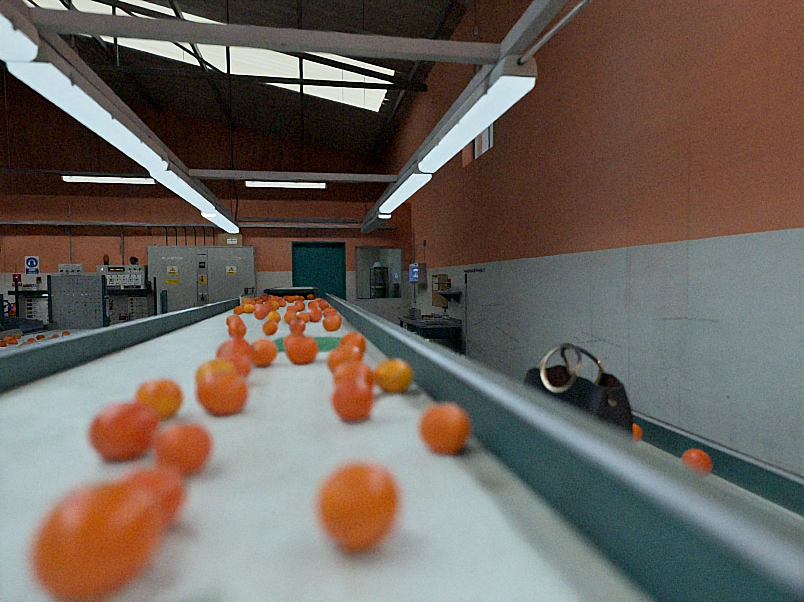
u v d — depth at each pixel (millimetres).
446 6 6135
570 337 3938
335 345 1285
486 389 498
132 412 468
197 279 8751
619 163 3302
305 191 13607
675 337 2830
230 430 567
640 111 3096
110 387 813
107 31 1345
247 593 272
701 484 275
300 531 337
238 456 482
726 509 246
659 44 2934
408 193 2996
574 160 3844
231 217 4542
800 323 2132
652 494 259
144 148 2111
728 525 224
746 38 2374
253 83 10039
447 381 637
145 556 273
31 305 7287
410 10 6525
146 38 1380
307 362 1000
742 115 2394
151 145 2187
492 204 5521
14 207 8615
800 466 2149
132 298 7503
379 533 296
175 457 416
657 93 2950
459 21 6565
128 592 275
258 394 746
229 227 4481
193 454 421
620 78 3287
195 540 328
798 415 2150
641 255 3099
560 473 356
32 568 254
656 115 2959
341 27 7265
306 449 499
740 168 2405
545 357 1426
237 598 268
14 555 316
